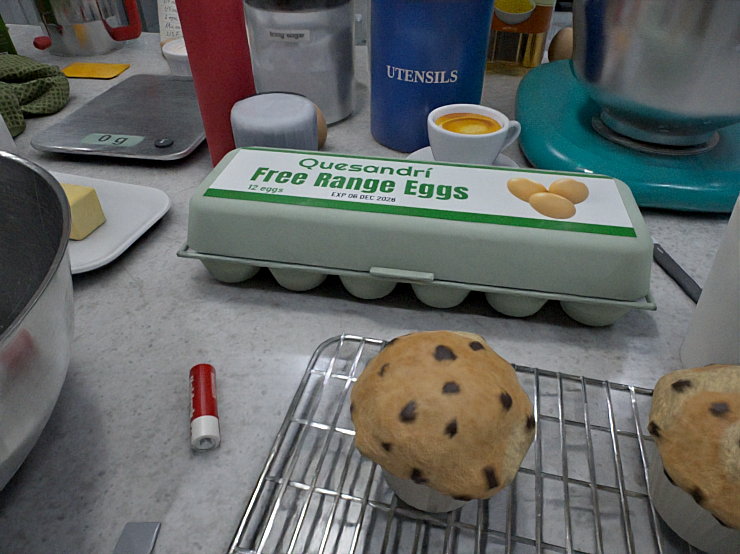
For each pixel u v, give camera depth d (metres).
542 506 0.239
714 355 0.275
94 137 0.511
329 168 0.352
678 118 0.400
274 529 0.231
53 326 0.199
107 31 0.780
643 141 0.451
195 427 0.257
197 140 0.508
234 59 0.423
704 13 0.340
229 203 0.318
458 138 0.407
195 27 0.402
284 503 0.240
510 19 0.663
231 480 0.249
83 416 0.277
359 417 0.193
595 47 0.409
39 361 0.191
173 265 0.380
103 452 0.261
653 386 0.294
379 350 0.315
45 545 0.225
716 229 0.418
